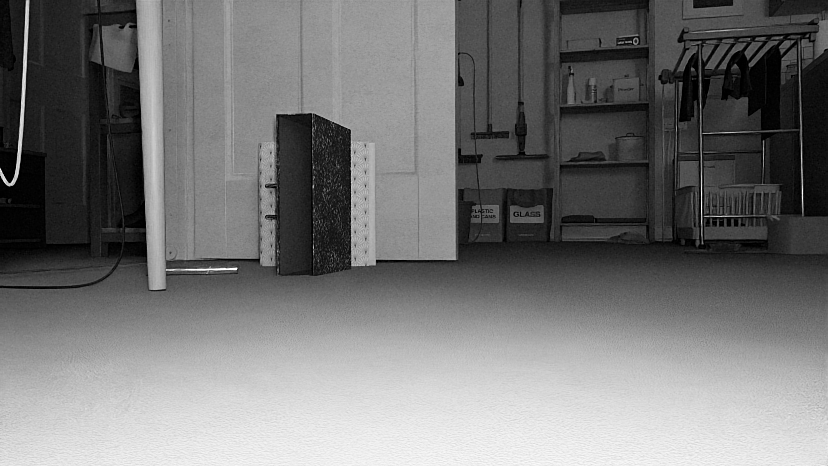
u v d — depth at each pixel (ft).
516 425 1.209
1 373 1.659
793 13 14.769
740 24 15.143
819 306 2.964
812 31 10.120
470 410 1.309
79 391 1.473
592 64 15.895
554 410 1.306
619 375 1.610
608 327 2.373
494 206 15.257
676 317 2.626
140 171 16.155
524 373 1.636
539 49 16.173
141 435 1.159
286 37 6.988
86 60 14.846
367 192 6.154
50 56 13.885
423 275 4.943
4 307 3.042
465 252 9.313
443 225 6.592
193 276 4.930
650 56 14.565
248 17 7.084
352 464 1.014
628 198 15.751
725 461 1.020
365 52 6.794
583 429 1.184
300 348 1.985
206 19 7.151
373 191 6.223
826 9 14.504
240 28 7.106
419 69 6.625
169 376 1.618
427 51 6.604
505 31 16.354
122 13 8.124
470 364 1.745
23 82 4.165
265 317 2.671
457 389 1.478
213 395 1.433
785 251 8.402
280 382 1.551
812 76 11.891
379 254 6.748
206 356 1.867
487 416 1.267
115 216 15.234
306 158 5.477
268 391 1.466
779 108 11.338
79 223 14.650
